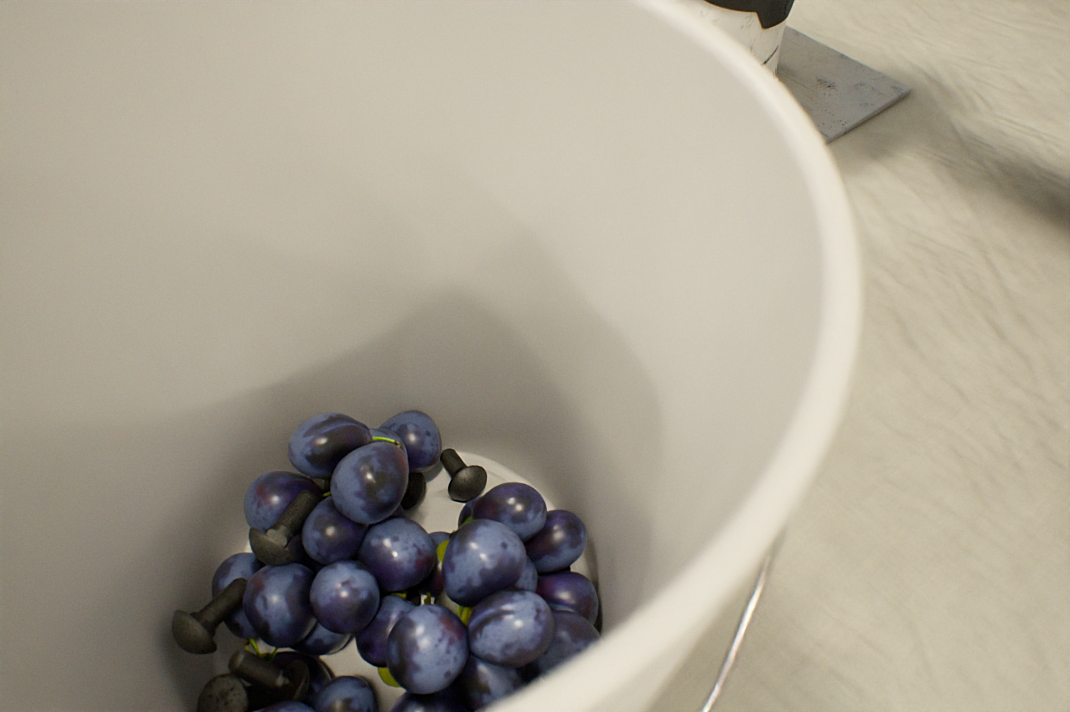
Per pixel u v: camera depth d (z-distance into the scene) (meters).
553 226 0.340
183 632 0.379
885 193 0.742
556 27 0.270
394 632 0.362
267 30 0.293
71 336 0.313
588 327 0.365
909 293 0.657
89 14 0.260
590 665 0.110
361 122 0.331
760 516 0.124
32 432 0.298
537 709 0.106
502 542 0.376
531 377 0.438
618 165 0.287
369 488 0.389
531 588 0.424
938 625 0.475
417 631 0.355
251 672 0.379
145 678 0.348
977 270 0.675
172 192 0.323
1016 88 0.862
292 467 0.508
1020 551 0.507
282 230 0.369
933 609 0.481
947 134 0.805
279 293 0.397
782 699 0.447
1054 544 0.510
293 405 0.467
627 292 0.321
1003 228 0.711
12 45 0.249
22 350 0.290
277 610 0.386
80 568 0.322
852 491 0.534
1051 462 0.550
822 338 0.152
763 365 0.201
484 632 0.349
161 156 0.310
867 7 0.980
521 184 0.335
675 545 0.267
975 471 0.545
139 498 0.377
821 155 0.186
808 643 0.468
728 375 0.237
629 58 0.255
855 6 0.981
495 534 0.378
